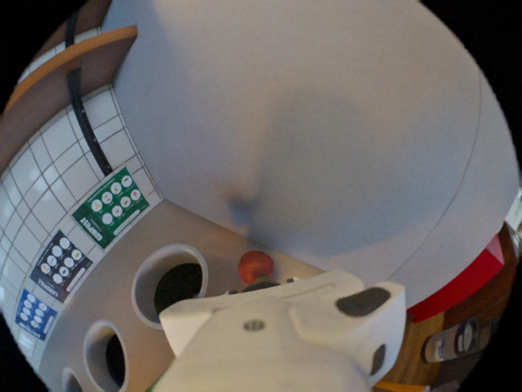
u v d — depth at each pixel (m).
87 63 0.093
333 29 0.060
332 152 0.149
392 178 0.122
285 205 0.246
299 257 0.324
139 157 0.479
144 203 0.551
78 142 0.266
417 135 0.080
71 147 0.249
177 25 0.100
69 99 0.155
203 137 0.244
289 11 0.060
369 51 0.059
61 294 0.252
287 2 0.052
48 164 0.189
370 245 0.192
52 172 0.210
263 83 0.134
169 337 0.101
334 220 0.207
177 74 0.171
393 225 0.151
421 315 0.517
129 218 0.509
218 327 0.055
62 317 0.219
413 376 0.282
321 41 0.075
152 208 0.584
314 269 0.309
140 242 0.453
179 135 0.275
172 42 0.126
